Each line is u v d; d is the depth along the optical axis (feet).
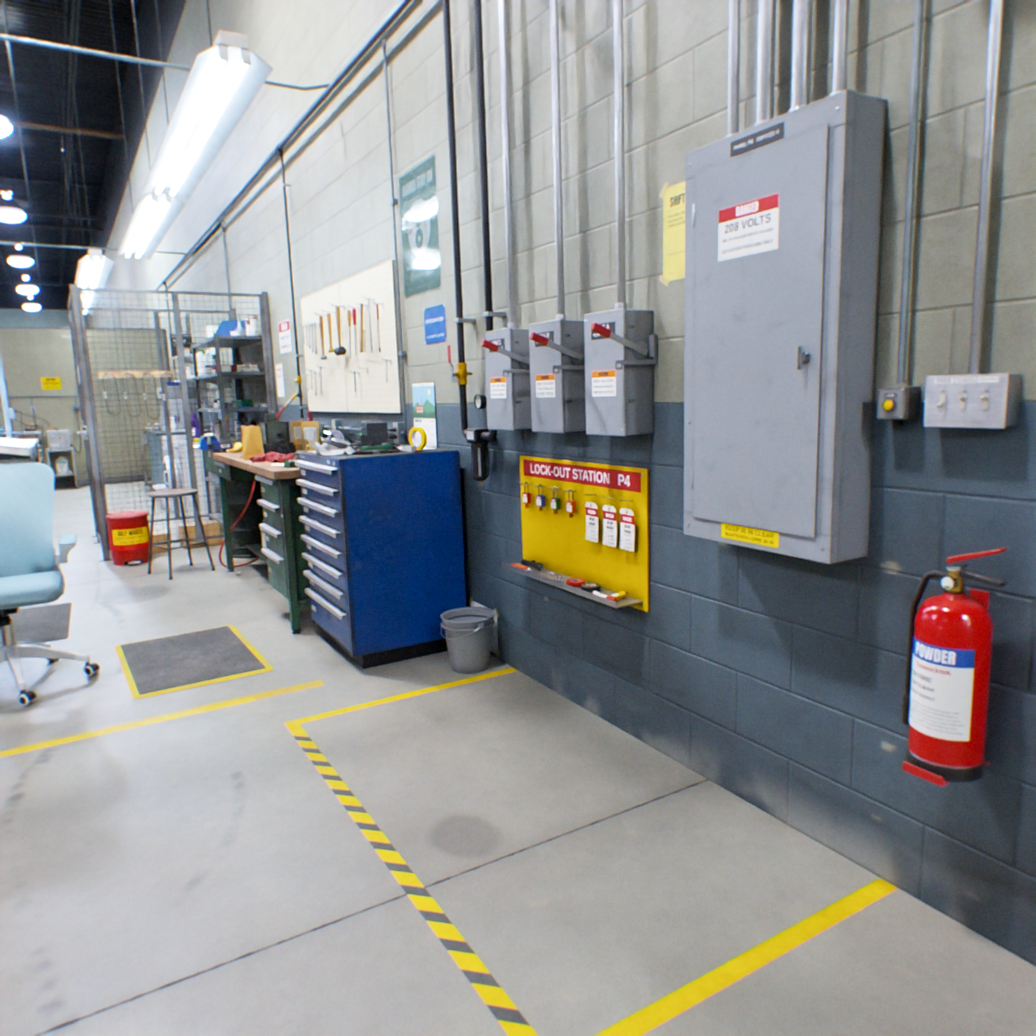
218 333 23.550
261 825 7.661
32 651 11.721
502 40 9.784
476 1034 5.087
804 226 5.910
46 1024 5.282
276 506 13.734
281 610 15.413
